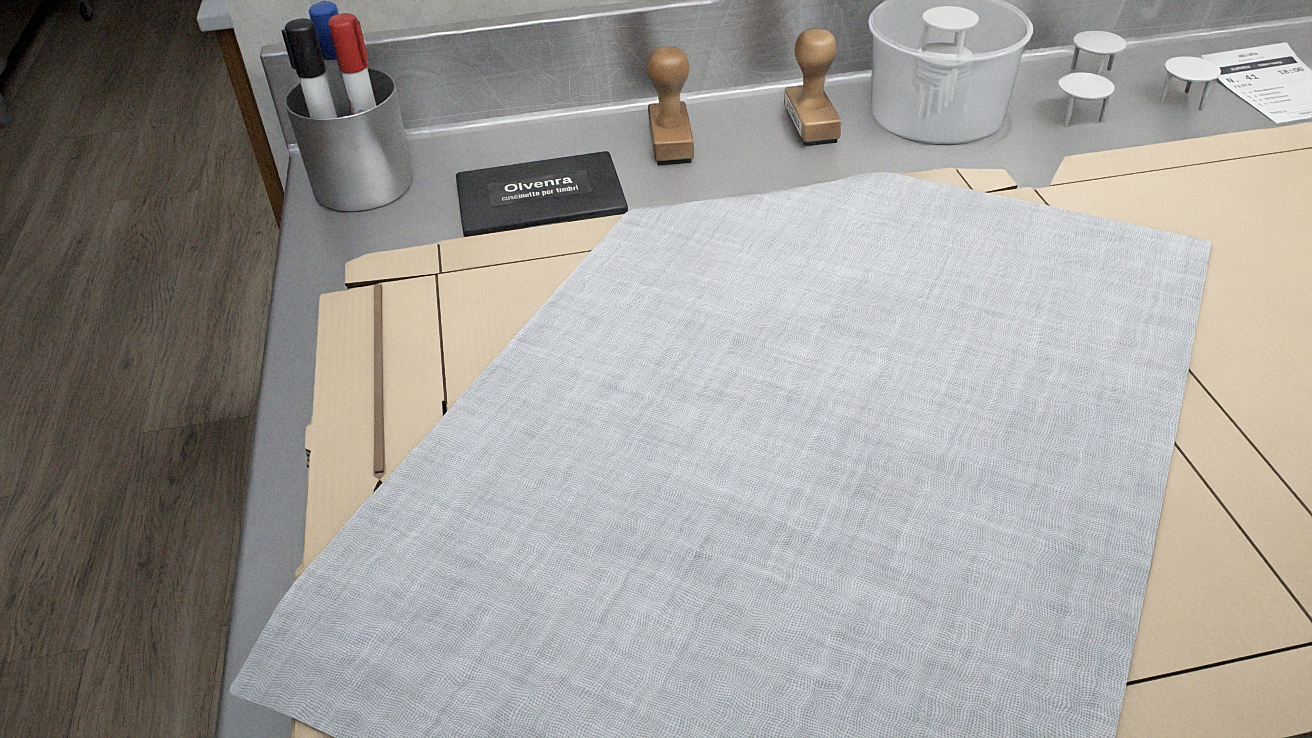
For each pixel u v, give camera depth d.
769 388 0.533
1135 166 0.672
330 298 0.605
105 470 1.855
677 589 0.445
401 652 0.427
